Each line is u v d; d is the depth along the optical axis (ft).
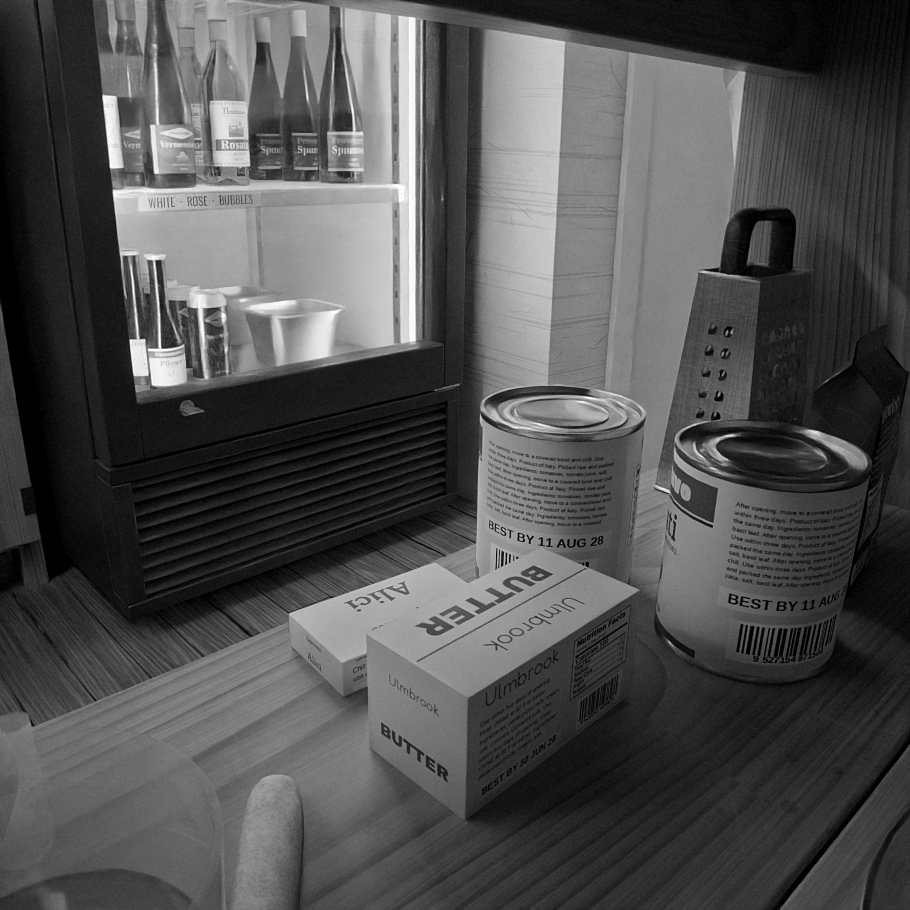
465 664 1.133
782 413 2.172
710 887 1.031
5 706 3.603
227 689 1.411
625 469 1.597
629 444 1.583
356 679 1.401
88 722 1.319
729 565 1.394
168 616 4.346
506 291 5.142
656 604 1.634
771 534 1.345
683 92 5.229
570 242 4.866
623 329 5.380
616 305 5.263
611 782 1.211
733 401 2.062
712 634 1.449
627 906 1.005
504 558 1.668
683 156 5.410
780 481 1.314
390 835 1.111
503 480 1.616
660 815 1.149
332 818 1.138
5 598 4.482
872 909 0.829
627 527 1.664
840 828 1.149
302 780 1.207
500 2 1.304
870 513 1.686
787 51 1.948
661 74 5.025
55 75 3.168
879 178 2.042
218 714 1.347
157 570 4.074
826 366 2.256
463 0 1.253
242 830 1.062
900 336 2.092
